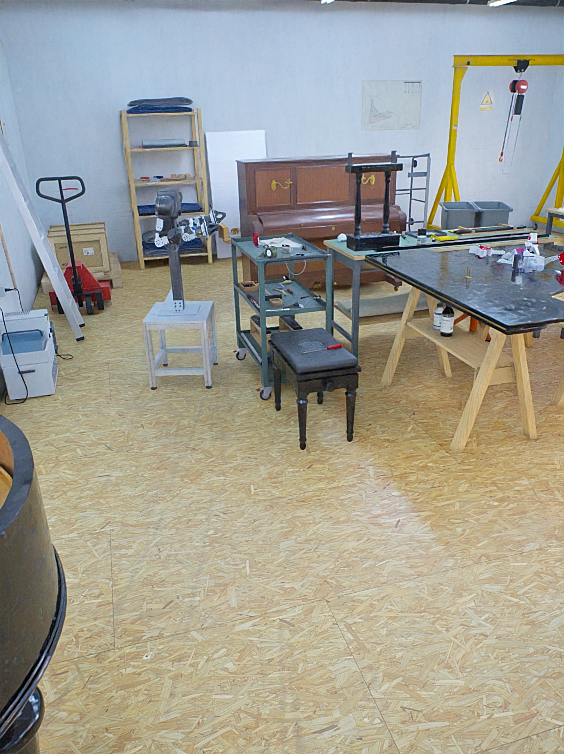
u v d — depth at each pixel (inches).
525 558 94.27
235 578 91.93
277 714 70.87
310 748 66.96
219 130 288.39
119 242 295.22
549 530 100.36
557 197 323.81
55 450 129.24
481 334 170.52
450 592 88.05
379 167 154.57
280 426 136.49
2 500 49.33
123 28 261.88
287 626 83.02
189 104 263.80
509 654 77.77
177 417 141.95
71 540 101.33
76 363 175.35
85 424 139.94
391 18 290.62
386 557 95.35
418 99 309.02
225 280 259.69
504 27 307.24
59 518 107.04
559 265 142.11
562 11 312.37
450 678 74.72
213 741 68.02
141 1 259.95
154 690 74.29
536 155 339.47
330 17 283.00
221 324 204.73
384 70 298.94
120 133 277.13
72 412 145.89
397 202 327.21
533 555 94.85
